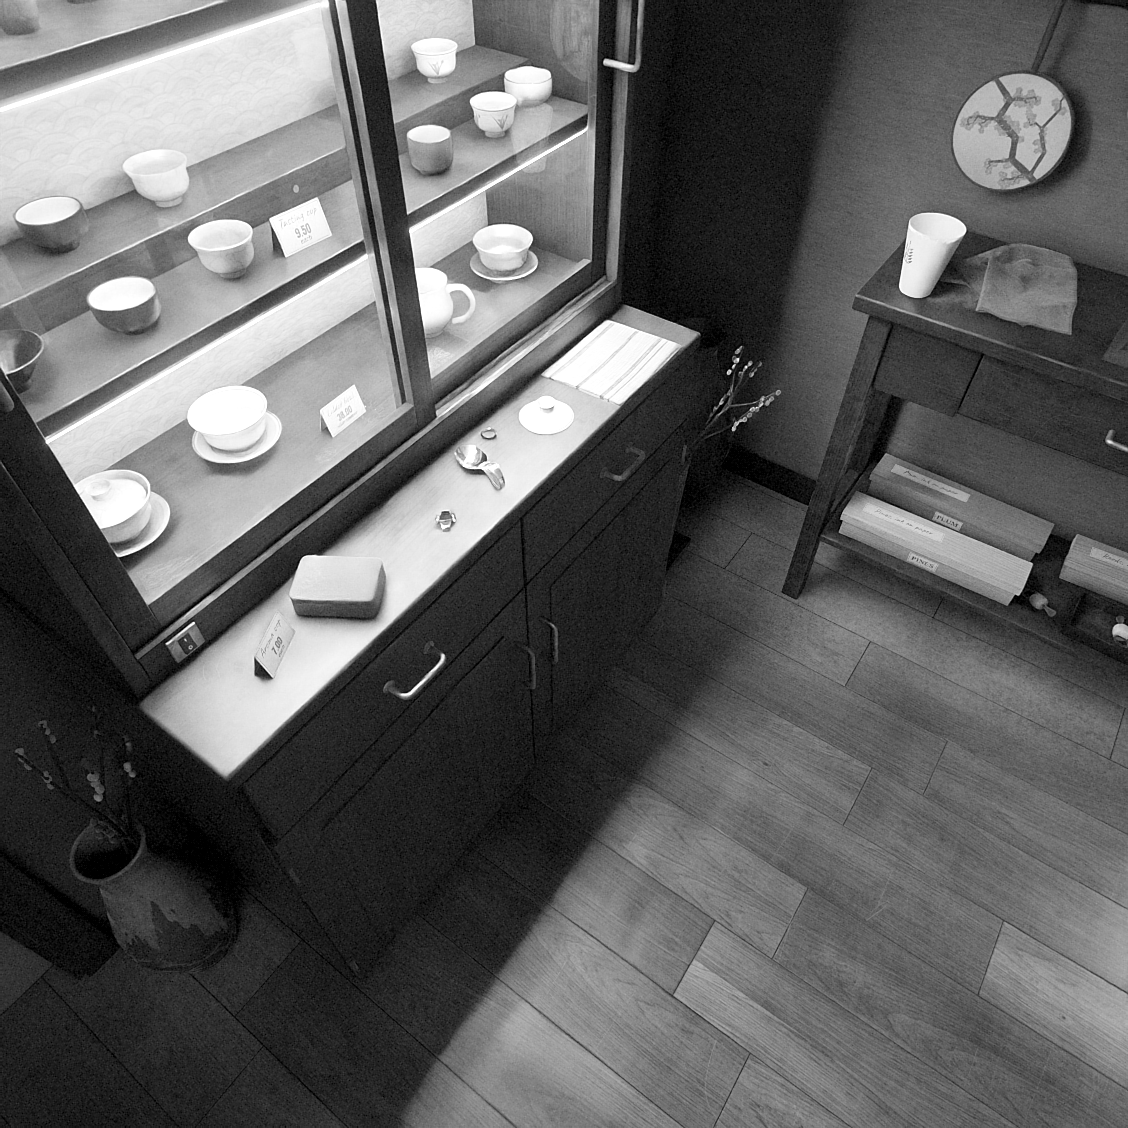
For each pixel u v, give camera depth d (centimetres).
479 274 126.3
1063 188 141.6
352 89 76.0
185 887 124.9
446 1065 133.7
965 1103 130.4
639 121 167.6
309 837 98.3
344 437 104.1
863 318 177.8
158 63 84.5
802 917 149.1
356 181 83.1
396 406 104.9
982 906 150.6
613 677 183.0
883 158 155.5
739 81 162.2
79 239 78.2
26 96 58.0
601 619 152.1
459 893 151.7
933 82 143.1
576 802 163.5
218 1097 130.5
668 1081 132.3
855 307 140.6
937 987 141.6
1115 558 167.5
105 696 94.8
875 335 143.4
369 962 132.7
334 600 90.4
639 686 181.5
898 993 140.9
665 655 187.0
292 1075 132.5
